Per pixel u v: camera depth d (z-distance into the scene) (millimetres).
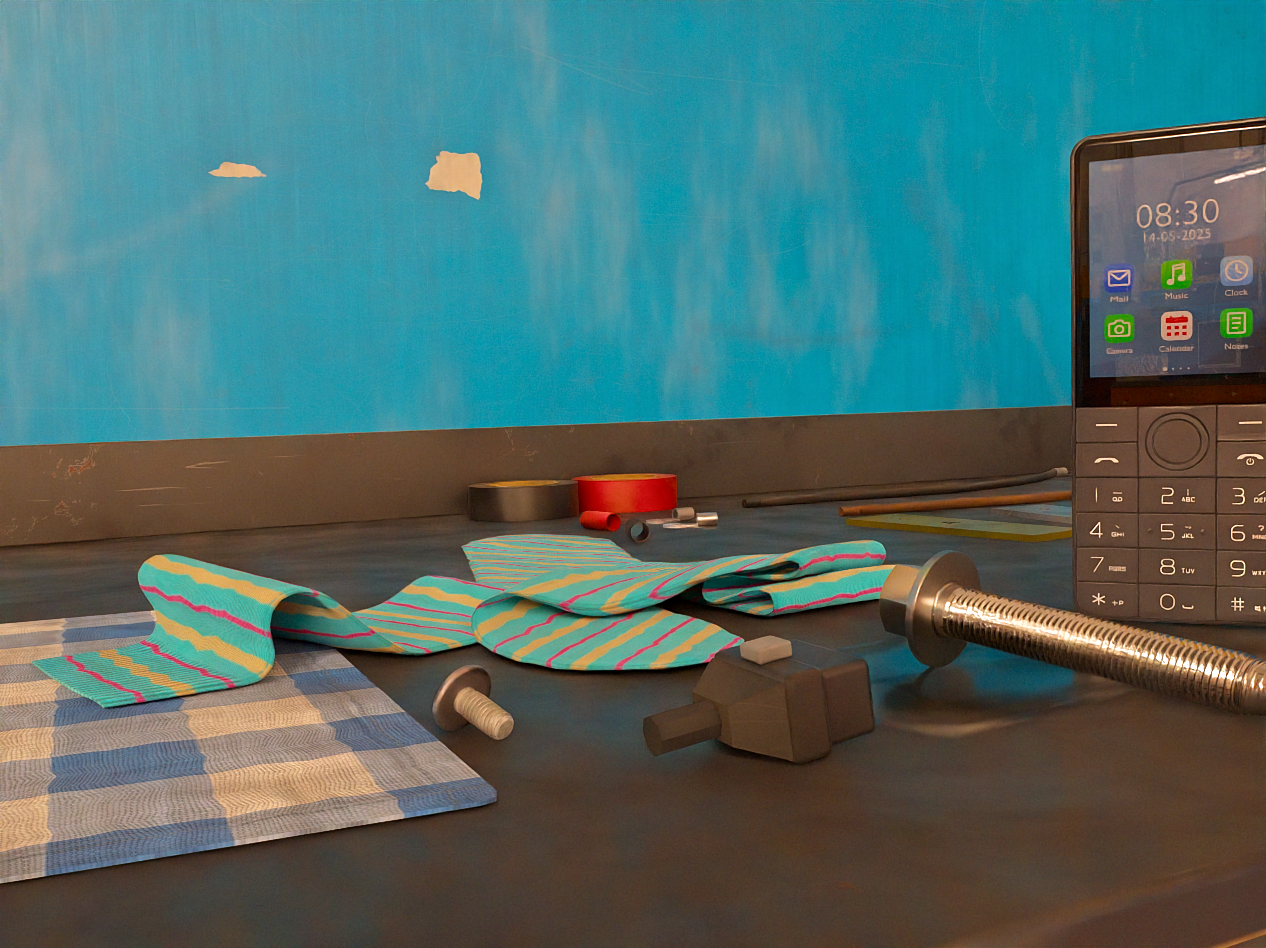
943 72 906
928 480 885
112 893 168
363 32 715
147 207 668
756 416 847
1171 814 187
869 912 155
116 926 157
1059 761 215
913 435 877
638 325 804
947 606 280
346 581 463
